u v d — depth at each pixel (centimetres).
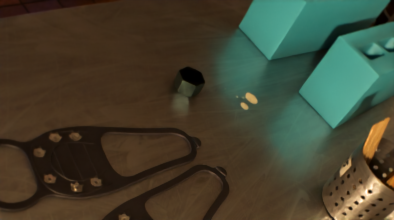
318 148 62.9
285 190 55.9
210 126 56.2
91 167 45.6
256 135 58.9
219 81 61.5
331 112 65.6
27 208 40.8
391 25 69.7
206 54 63.4
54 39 53.0
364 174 51.3
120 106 51.8
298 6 62.1
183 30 64.2
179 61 60.2
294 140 61.6
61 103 48.5
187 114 55.6
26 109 46.2
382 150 56.8
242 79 63.8
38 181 42.3
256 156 56.9
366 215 54.2
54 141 45.2
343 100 63.6
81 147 46.3
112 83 53.2
